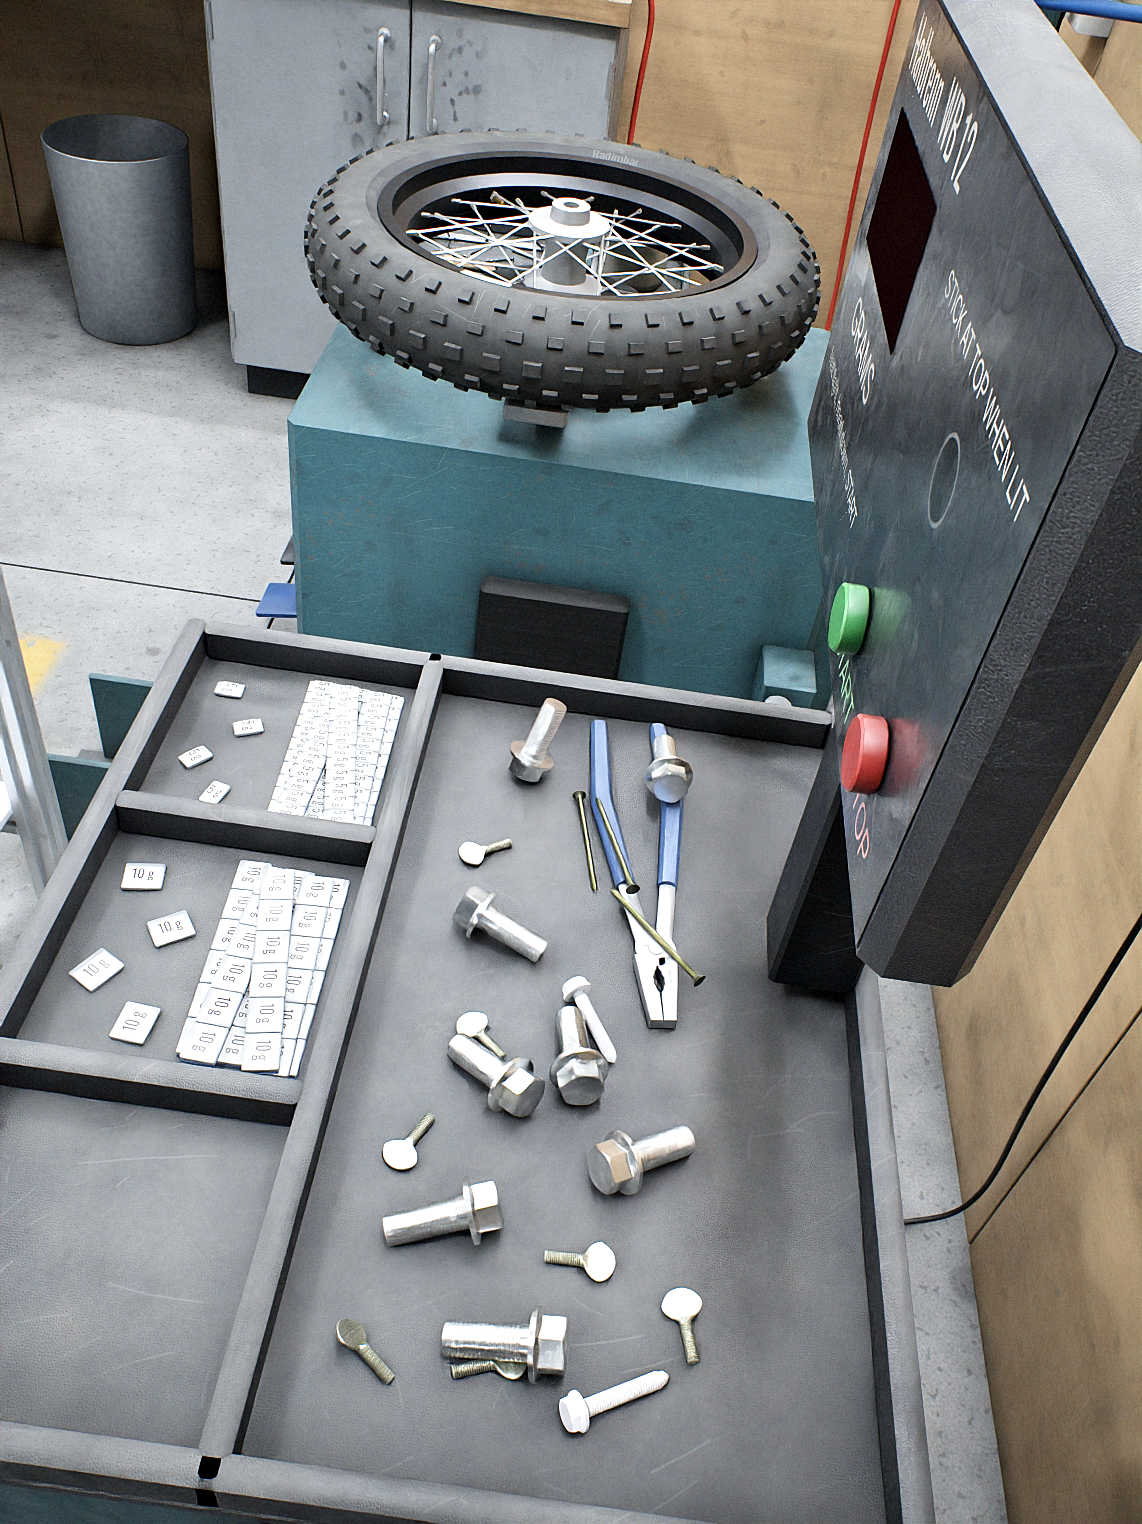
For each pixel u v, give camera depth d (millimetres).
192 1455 502
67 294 3087
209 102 2994
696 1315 593
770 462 1579
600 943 748
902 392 485
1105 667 330
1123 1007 1220
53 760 1709
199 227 3203
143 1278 577
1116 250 307
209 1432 509
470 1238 608
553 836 808
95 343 2923
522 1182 632
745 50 2810
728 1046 705
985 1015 1581
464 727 873
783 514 1561
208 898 740
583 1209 625
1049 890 1439
